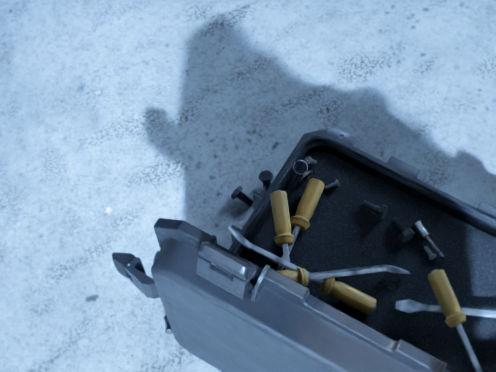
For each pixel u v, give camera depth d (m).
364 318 1.173
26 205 1.377
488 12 1.524
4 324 1.299
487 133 1.426
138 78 1.472
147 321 1.299
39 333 1.293
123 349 1.282
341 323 0.824
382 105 1.449
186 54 1.491
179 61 1.486
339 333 0.832
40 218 1.368
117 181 1.394
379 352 0.824
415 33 1.507
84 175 1.398
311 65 1.481
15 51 1.495
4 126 1.436
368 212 1.237
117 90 1.463
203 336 0.996
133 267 0.990
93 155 1.413
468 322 1.170
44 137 1.427
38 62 1.486
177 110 1.447
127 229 1.360
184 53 1.492
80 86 1.466
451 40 1.501
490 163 1.404
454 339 1.161
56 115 1.444
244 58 1.488
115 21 1.520
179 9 1.530
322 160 1.271
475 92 1.458
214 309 0.870
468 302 1.182
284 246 1.185
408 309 1.169
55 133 1.430
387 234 1.223
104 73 1.477
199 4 1.534
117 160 1.409
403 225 1.216
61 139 1.425
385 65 1.481
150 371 1.269
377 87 1.463
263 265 1.205
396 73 1.474
